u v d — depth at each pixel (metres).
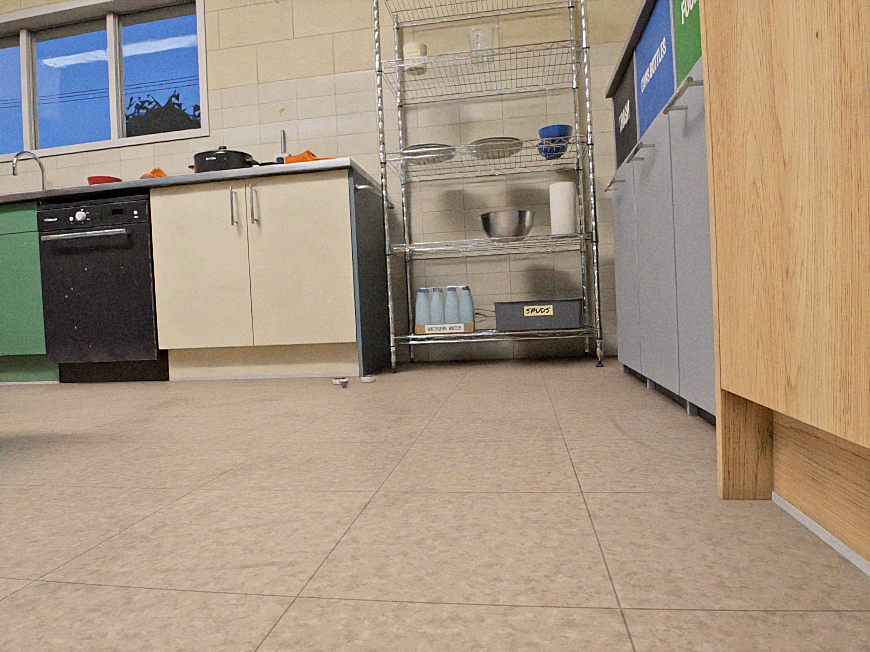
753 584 0.499
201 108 2.977
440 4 2.618
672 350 1.291
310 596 0.522
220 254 2.354
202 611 0.501
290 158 2.461
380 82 2.348
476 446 1.065
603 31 2.644
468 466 0.933
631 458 0.929
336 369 2.359
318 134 2.890
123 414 1.617
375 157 2.846
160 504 0.804
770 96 0.529
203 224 2.362
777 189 0.527
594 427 1.174
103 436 1.310
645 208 1.496
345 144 2.869
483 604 0.494
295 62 2.896
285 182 2.296
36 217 2.496
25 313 2.524
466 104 2.762
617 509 0.705
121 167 3.081
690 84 0.966
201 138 2.996
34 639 0.459
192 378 2.467
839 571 0.510
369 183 2.499
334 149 2.879
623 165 1.763
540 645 0.429
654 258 1.424
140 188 2.401
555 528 0.656
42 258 2.485
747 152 0.591
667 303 1.318
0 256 2.536
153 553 0.632
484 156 2.487
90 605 0.516
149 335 2.410
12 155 3.182
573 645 0.426
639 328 1.645
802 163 0.477
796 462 0.639
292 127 2.911
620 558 0.569
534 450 1.014
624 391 1.615
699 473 0.829
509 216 2.307
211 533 0.687
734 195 0.634
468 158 2.770
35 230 2.499
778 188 0.525
